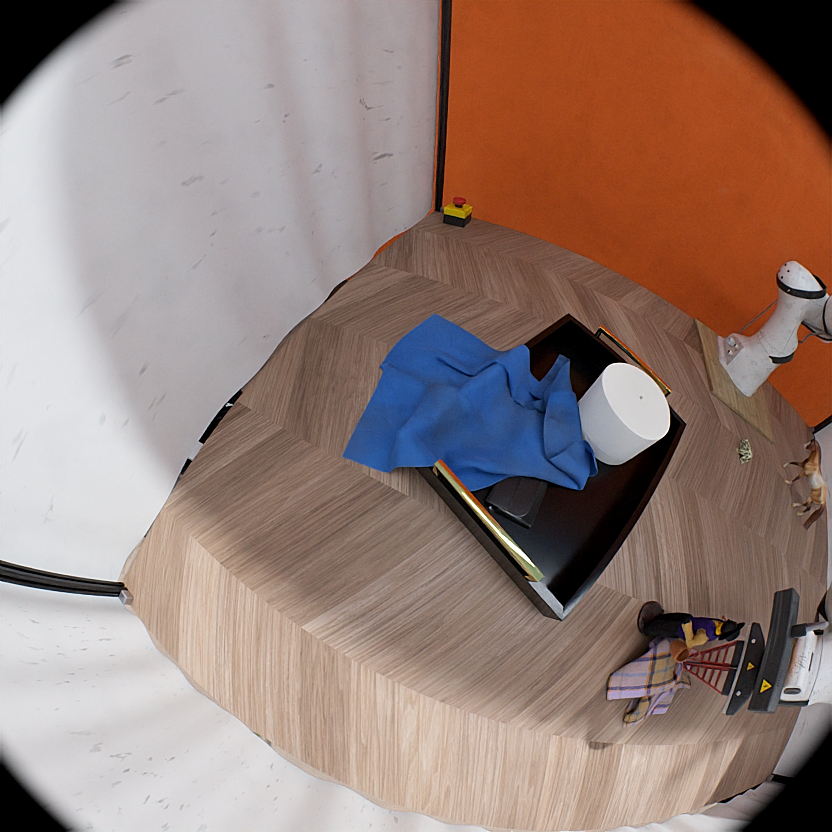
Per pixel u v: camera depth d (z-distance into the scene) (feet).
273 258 1.333
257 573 1.124
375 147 1.441
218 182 0.803
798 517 0.986
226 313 1.221
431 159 2.055
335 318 1.801
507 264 2.100
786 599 0.292
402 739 0.800
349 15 0.464
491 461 1.257
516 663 0.942
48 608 0.478
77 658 0.443
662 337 1.785
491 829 1.647
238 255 1.127
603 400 1.135
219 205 0.880
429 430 1.269
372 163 1.524
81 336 0.616
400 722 0.840
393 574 1.135
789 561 0.856
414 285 1.945
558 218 2.576
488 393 1.386
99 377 0.749
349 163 1.321
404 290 1.919
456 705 0.871
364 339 1.706
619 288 2.050
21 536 0.473
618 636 0.939
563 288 1.978
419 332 1.719
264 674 0.918
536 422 1.354
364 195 1.623
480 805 0.595
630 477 1.267
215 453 1.386
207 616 1.016
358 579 1.126
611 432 1.141
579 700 0.822
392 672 0.947
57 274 0.426
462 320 1.773
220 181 0.808
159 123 0.406
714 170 0.993
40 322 0.432
